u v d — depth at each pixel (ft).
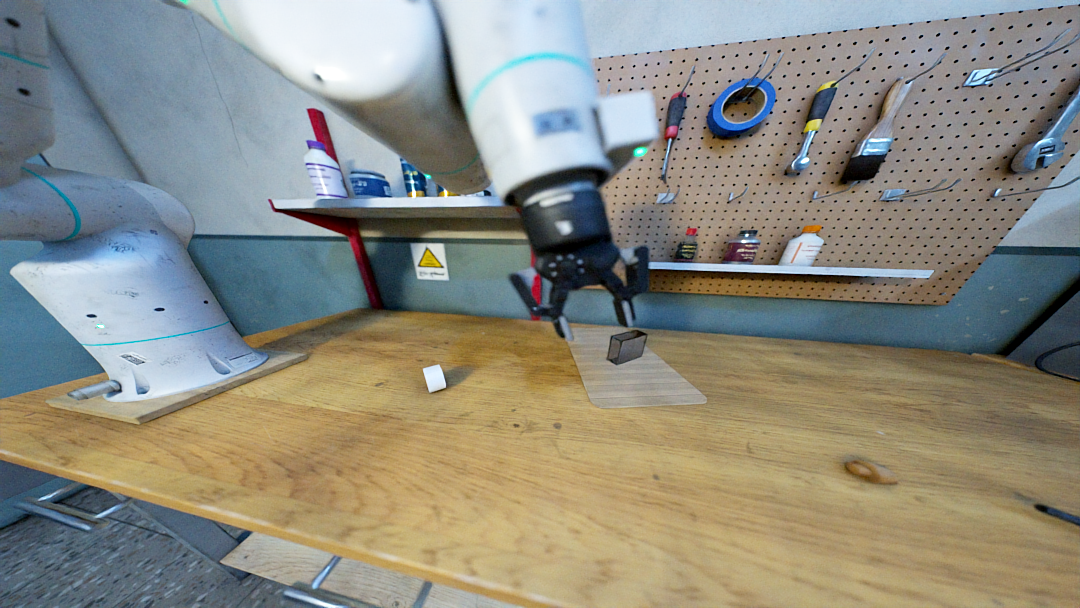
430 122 0.523
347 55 0.386
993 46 1.273
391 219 2.395
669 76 1.544
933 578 0.567
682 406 1.175
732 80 1.501
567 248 0.618
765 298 2.086
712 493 0.755
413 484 0.763
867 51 1.356
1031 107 1.337
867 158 1.482
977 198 1.532
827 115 1.492
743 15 1.424
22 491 2.297
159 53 2.108
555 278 0.643
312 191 2.417
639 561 0.586
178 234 1.138
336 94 0.416
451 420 1.047
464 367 1.509
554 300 0.658
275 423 1.008
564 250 0.621
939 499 0.751
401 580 1.687
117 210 0.946
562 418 1.074
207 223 2.839
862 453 0.919
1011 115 1.362
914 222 1.638
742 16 1.426
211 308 1.229
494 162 0.501
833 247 1.782
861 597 0.533
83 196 0.877
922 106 1.407
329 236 2.612
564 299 0.649
